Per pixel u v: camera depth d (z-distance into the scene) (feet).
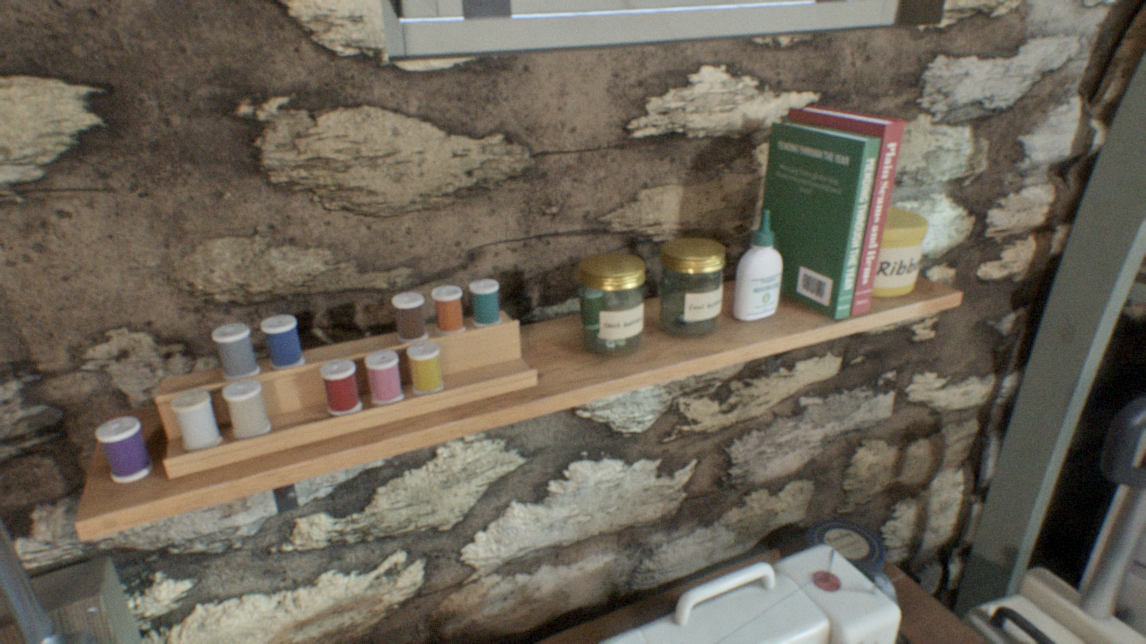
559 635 3.512
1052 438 4.309
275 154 2.264
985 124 3.681
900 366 4.240
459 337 2.300
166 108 2.149
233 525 2.721
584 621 3.886
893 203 3.582
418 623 3.410
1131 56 3.829
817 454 4.090
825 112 2.752
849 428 4.132
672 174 2.976
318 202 2.427
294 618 2.992
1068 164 4.144
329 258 2.489
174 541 2.654
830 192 2.620
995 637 3.998
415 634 3.410
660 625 2.509
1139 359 5.161
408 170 2.455
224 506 2.670
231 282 2.377
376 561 3.132
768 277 2.668
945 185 3.751
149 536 2.596
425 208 2.574
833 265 2.678
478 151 2.546
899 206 3.584
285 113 2.231
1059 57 3.692
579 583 3.743
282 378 2.108
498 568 3.492
